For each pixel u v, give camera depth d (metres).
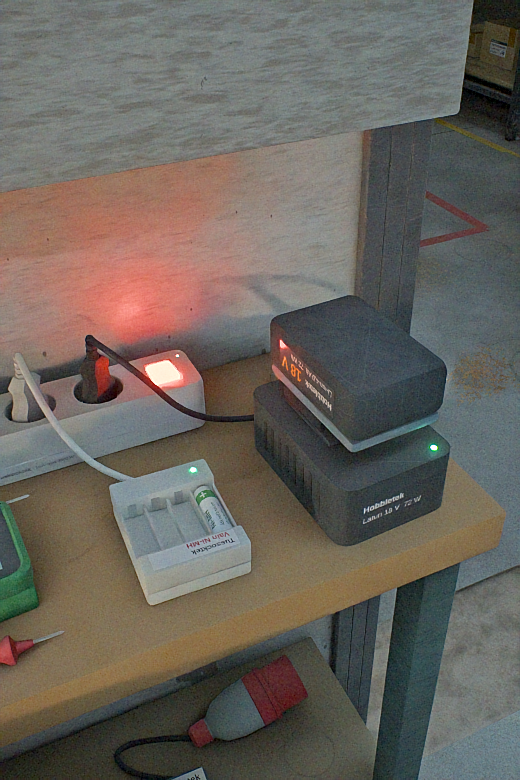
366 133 0.653
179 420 0.633
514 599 1.580
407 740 0.755
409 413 0.503
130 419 0.611
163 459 0.616
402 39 0.421
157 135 0.392
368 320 0.542
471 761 1.314
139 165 0.396
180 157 0.403
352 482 0.514
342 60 0.413
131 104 0.378
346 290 0.743
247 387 0.693
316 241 0.698
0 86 0.349
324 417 0.522
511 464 1.920
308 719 0.929
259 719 0.890
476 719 1.371
